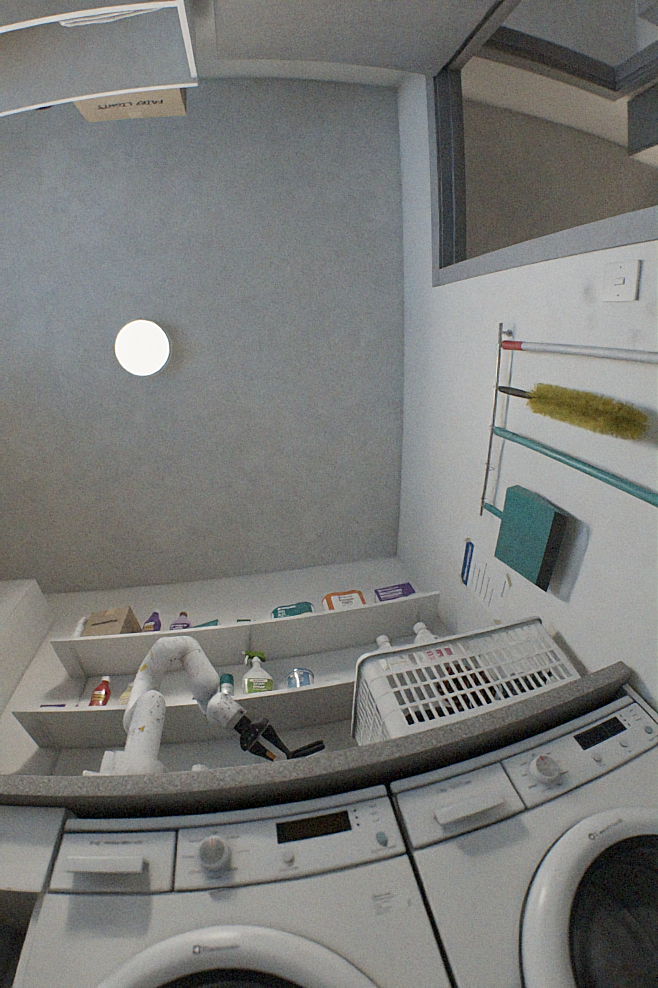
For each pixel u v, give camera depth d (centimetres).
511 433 98.8
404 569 212.3
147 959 29.5
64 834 47.3
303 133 132.8
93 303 147.1
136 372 157.6
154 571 204.9
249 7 68.4
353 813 51.4
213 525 199.9
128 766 62.4
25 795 48.5
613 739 55.5
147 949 31.4
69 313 146.6
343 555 221.6
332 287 162.8
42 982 26.5
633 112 109.0
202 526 199.0
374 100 129.9
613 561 73.1
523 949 29.6
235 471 190.2
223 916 37.4
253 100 123.7
